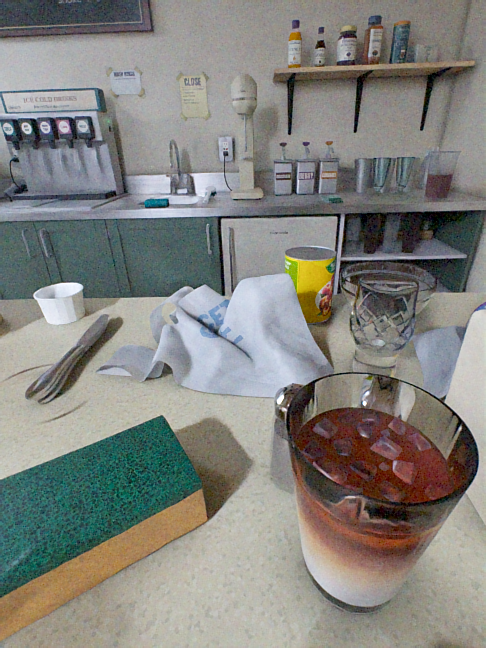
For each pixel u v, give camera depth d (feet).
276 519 0.837
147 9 5.830
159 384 1.328
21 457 1.029
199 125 6.674
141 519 0.708
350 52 5.578
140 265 5.885
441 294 2.023
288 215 5.636
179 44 6.103
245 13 5.885
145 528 0.725
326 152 6.833
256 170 7.017
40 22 5.945
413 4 5.775
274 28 5.967
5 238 5.728
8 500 0.731
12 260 5.902
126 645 0.632
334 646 0.623
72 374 1.403
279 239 5.612
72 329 1.757
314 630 0.644
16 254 5.851
